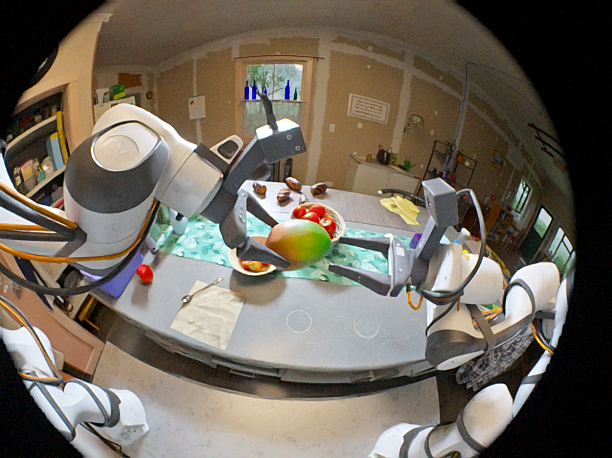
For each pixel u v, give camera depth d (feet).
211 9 1.858
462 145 5.459
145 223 0.572
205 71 5.452
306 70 5.300
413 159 6.945
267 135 0.537
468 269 0.553
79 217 0.243
